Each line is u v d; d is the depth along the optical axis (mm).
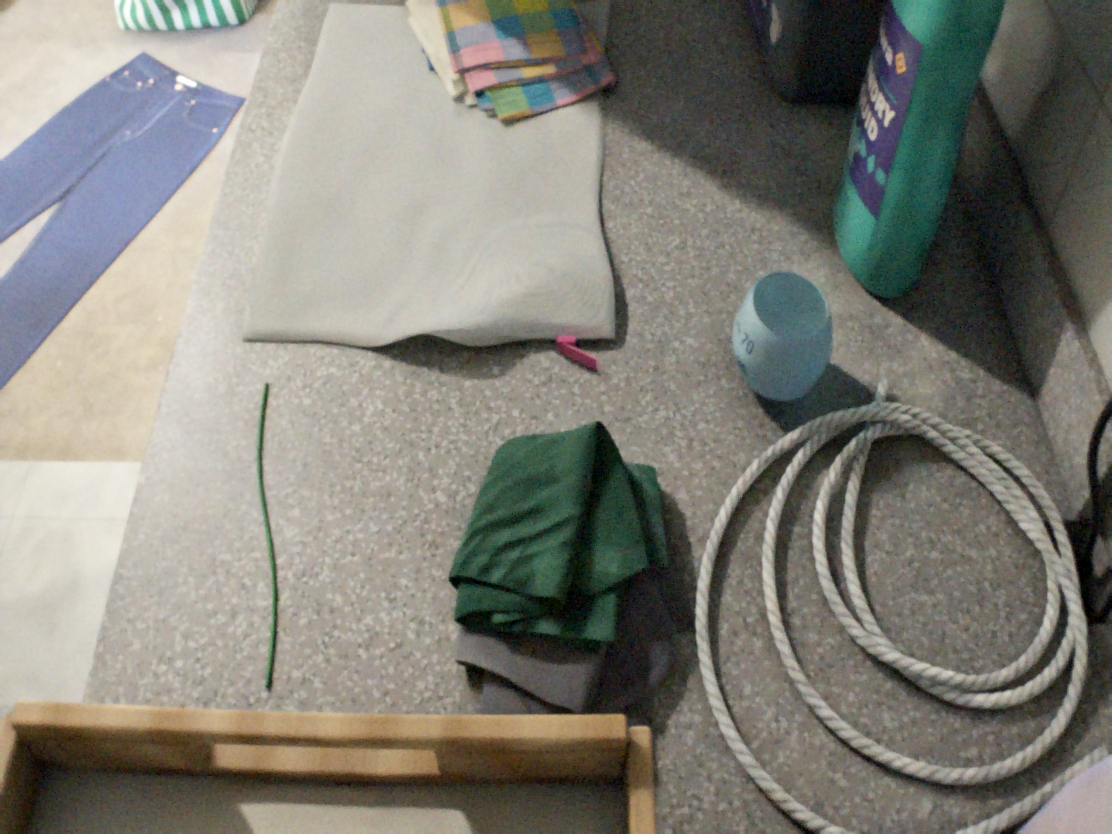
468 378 607
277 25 834
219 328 631
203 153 2146
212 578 526
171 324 1861
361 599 520
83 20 2493
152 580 525
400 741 402
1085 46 543
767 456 564
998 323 634
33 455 1682
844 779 463
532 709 472
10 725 412
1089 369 532
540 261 642
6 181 2108
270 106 767
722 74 789
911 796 457
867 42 724
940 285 653
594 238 671
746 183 711
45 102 2286
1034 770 462
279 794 430
